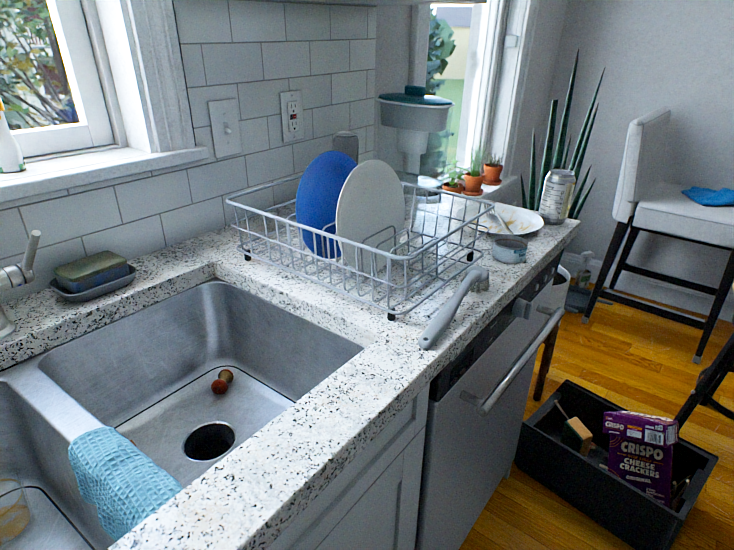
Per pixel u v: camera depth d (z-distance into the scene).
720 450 1.759
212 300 0.987
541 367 1.882
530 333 1.227
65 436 0.616
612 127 2.508
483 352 0.949
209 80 0.988
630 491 1.371
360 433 0.577
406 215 1.211
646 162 2.109
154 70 0.897
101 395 0.859
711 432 1.833
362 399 0.622
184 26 0.917
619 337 2.361
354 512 0.716
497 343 1.016
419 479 0.908
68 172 0.820
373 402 0.618
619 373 2.120
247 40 1.032
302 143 1.247
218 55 0.988
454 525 1.175
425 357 0.702
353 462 0.683
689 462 1.524
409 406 0.786
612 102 2.469
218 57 0.990
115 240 0.930
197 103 0.982
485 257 1.003
